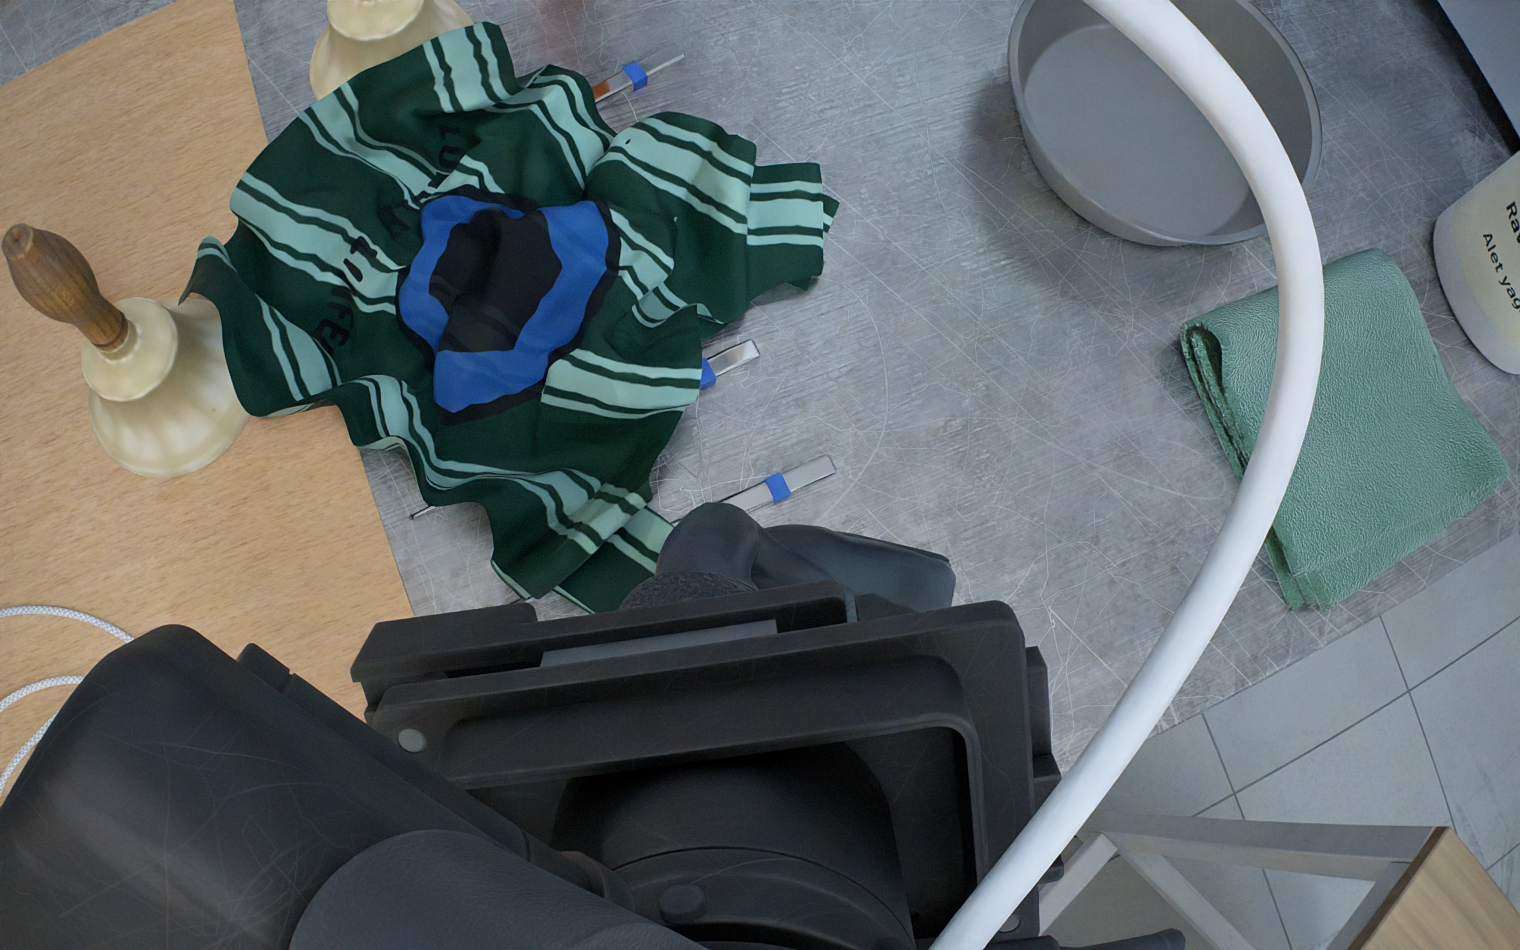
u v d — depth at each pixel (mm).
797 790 171
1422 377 537
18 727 452
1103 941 1335
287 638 473
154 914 71
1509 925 647
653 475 504
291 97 533
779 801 167
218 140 523
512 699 190
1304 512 508
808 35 561
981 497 513
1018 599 504
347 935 69
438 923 69
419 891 71
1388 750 1417
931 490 512
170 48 533
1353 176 572
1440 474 519
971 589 503
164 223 511
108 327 410
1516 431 546
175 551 477
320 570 481
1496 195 501
